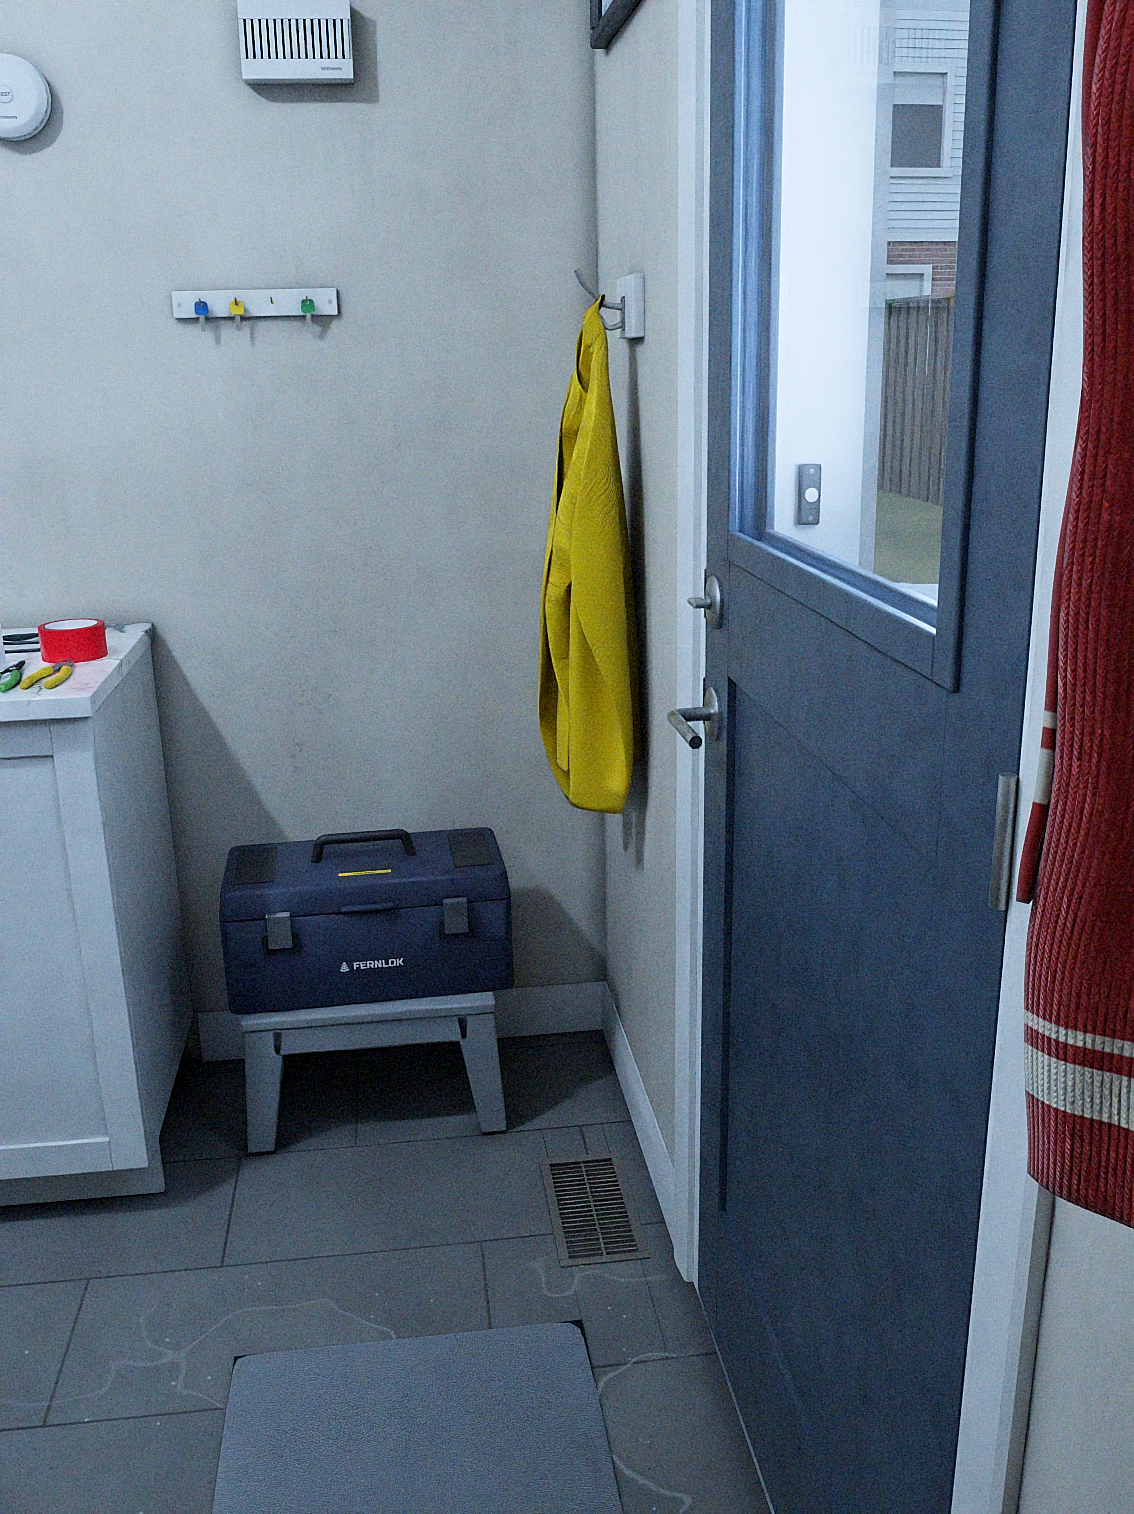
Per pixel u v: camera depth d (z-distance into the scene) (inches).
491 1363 72.48
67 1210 86.77
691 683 68.30
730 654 61.64
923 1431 42.24
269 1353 73.69
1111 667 20.91
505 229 90.77
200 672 96.70
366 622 97.32
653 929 85.52
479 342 92.70
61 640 82.00
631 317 76.90
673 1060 81.27
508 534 96.88
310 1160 91.98
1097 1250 30.41
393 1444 67.04
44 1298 78.49
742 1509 63.20
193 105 85.87
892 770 41.92
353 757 100.14
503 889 90.83
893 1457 45.22
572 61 88.24
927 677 38.09
